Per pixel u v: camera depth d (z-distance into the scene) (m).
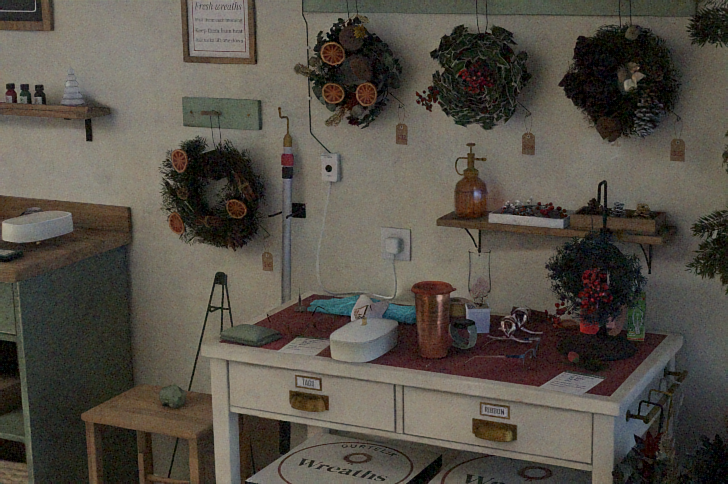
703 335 3.161
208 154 3.611
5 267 3.444
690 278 3.146
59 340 3.618
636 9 3.054
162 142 3.738
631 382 2.825
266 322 3.307
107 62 3.765
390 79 3.300
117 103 3.779
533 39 3.196
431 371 2.918
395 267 3.491
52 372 3.604
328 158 3.485
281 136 3.562
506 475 3.179
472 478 3.165
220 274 3.721
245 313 3.732
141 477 3.709
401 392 2.951
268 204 3.624
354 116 3.362
